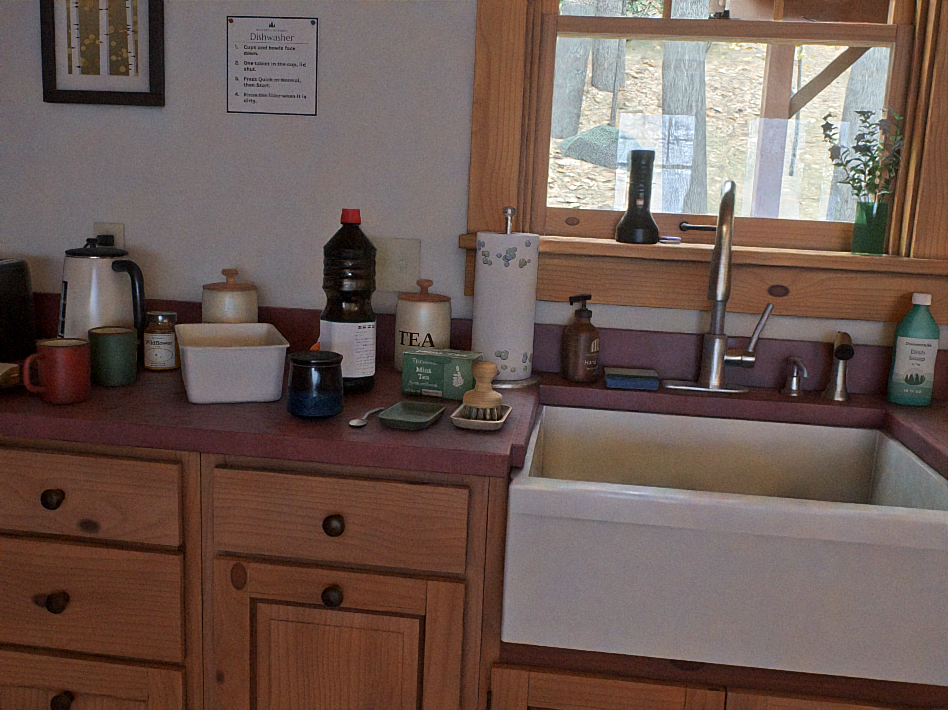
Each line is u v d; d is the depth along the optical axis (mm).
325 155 1925
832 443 1738
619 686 1389
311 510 1400
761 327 1797
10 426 1417
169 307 2006
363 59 1881
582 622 1343
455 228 1918
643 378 1791
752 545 1291
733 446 1763
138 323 1759
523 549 1334
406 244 1930
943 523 1249
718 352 1799
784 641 1310
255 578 1433
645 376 1790
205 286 1862
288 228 1963
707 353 1807
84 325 1764
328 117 1911
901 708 1344
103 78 1944
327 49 1886
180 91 1940
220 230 1983
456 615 1401
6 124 2001
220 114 1938
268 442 1368
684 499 1290
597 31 1872
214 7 1900
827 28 1817
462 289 1939
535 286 1782
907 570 1270
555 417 1797
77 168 1998
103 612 1478
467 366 1626
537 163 1934
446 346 1851
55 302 2038
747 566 1297
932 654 1286
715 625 1318
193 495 1442
